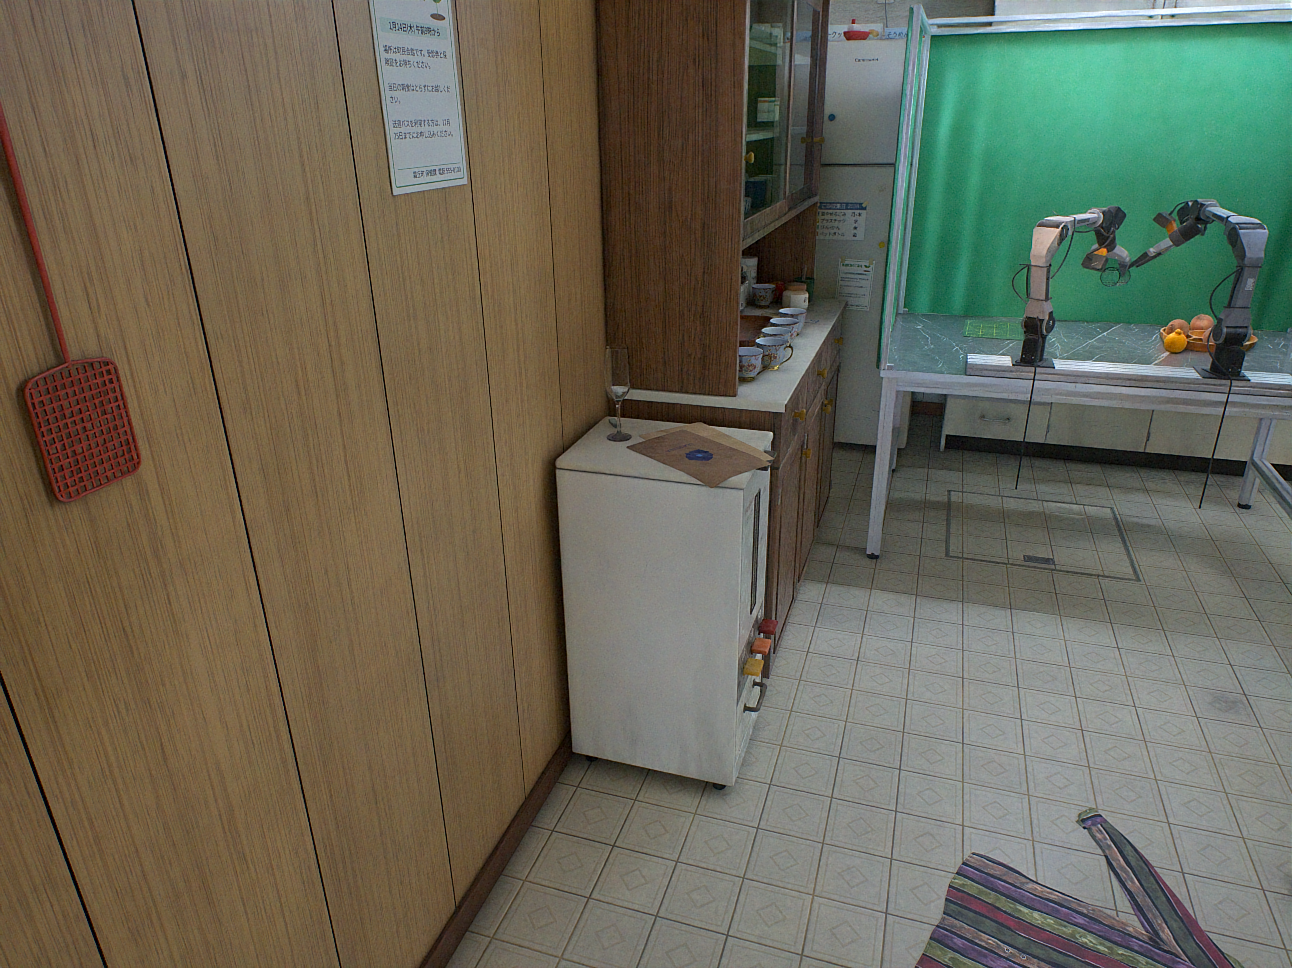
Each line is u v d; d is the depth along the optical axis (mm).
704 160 1951
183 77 923
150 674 969
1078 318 3564
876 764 2218
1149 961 1693
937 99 3422
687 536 1882
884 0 4069
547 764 2132
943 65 3373
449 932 1706
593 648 2079
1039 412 3997
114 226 866
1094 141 3317
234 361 1034
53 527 840
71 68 807
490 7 1494
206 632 1040
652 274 2088
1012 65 3303
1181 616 2836
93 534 882
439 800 1634
